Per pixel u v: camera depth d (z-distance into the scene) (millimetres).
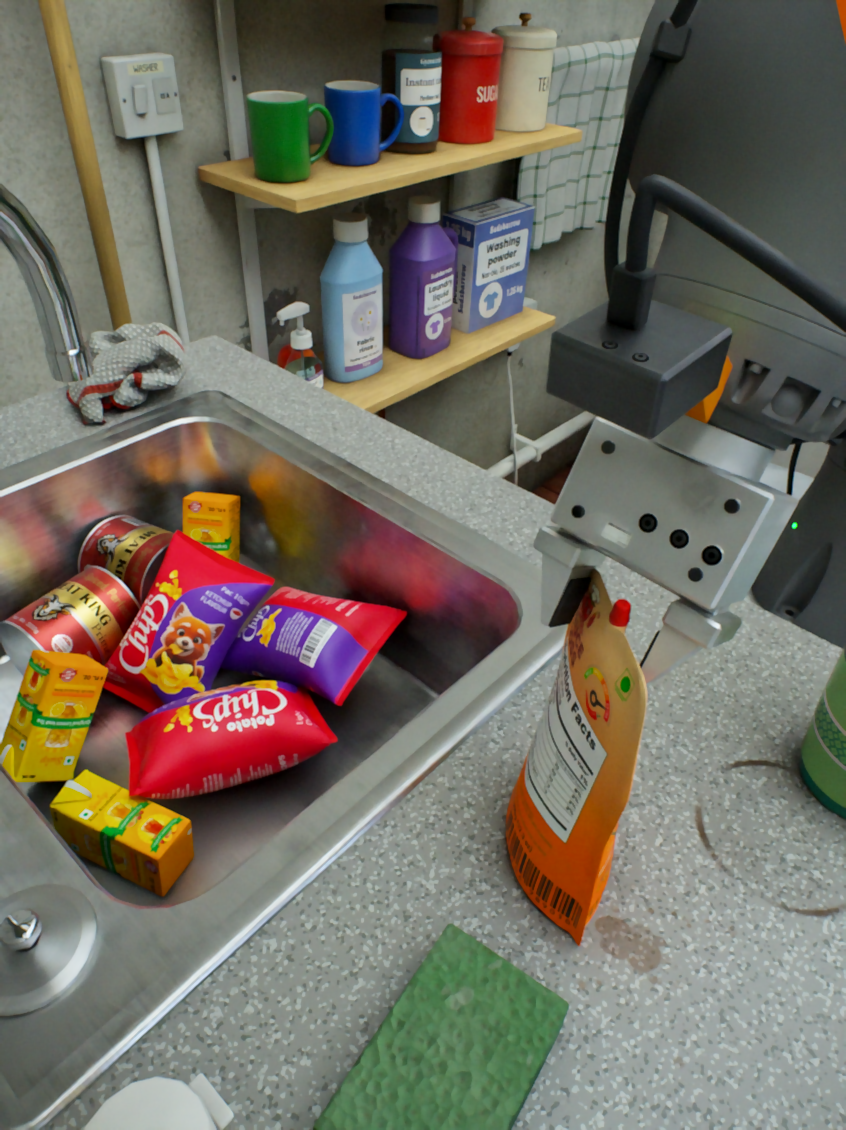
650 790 515
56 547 805
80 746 689
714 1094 382
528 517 743
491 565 683
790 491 900
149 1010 399
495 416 2033
